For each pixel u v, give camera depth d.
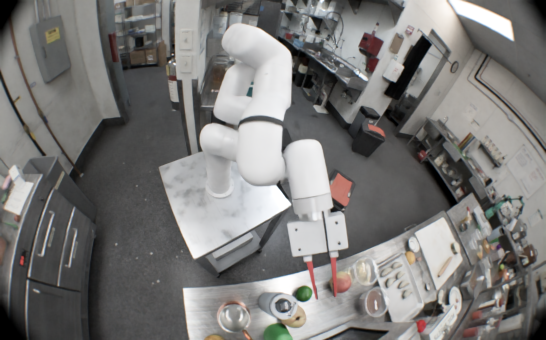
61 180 0.669
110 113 1.721
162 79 3.006
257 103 0.284
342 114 3.125
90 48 0.975
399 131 3.566
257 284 0.500
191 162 0.762
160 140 1.926
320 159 0.302
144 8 2.375
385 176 2.508
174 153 1.854
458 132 2.641
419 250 0.703
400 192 2.350
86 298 0.555
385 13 1.691
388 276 0.587
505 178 1.531
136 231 1.187
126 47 2.678
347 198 1.354
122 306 0.744
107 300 0.712
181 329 0.812
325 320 0.447
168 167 0.711
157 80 2.948
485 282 0.592
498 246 0.870
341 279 0.496
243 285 0.488
